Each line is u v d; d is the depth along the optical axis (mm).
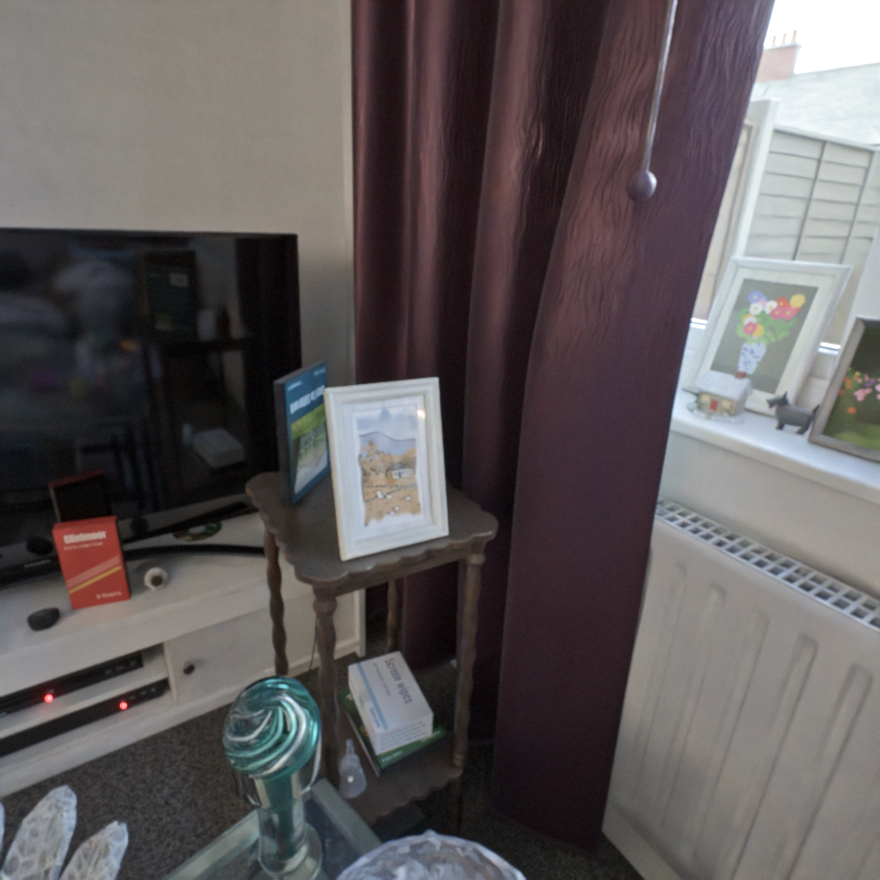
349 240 1637
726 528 766
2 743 1156
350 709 1055
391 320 1306
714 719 758
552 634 886
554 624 878
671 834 859
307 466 863
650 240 675
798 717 661
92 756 1239
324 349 1740
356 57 1085
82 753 1196
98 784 1191
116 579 1164
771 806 711
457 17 909
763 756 719
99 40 1214
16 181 1216
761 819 726
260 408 1338
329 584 675
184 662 1282
